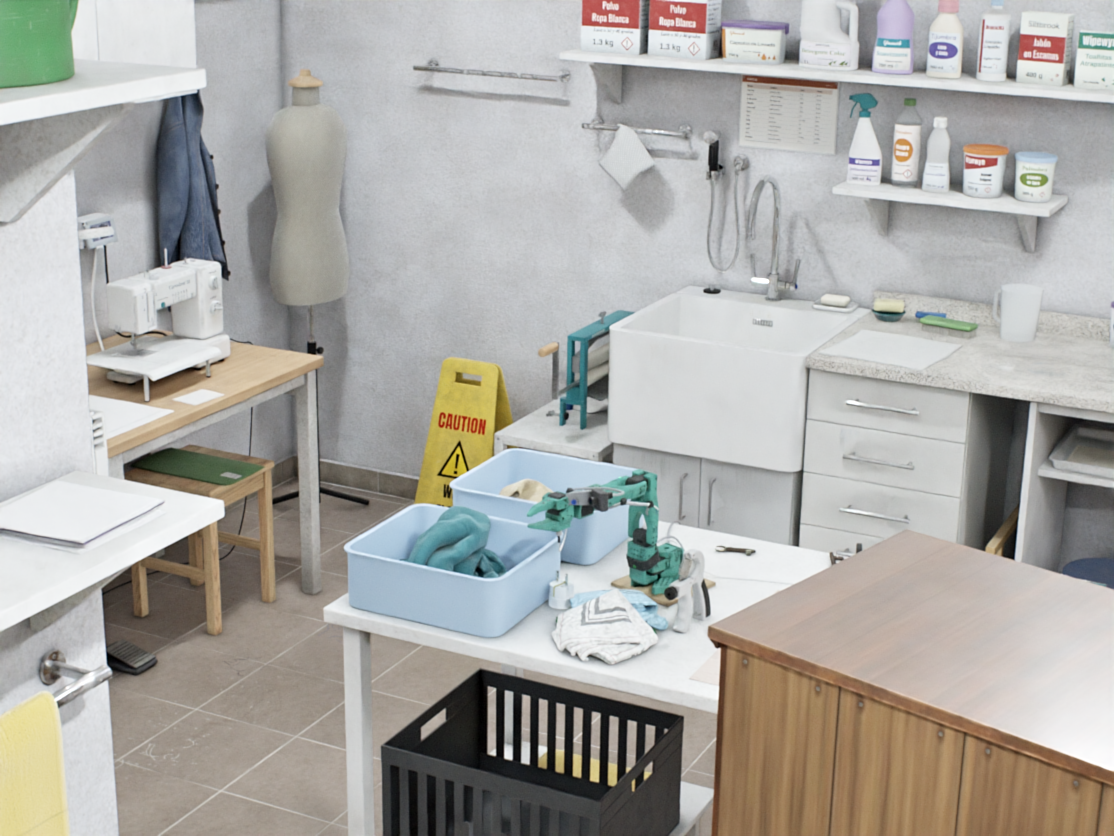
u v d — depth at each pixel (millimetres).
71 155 1926
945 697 2210
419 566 3433
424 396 6296
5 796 2020
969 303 5326
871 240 5427
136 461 5379
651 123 5642
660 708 4922
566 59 5448
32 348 2080
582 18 5462
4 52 1756
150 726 4763
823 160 5426
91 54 4917
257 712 4853
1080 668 2294
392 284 6230
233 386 5112
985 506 5208
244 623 5398
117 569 1933
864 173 5209
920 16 5181
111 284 5011
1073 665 2302
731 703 2413
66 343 2132
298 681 5036
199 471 5309
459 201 6024
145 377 4934
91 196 5422
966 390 4773
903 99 5268
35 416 2102
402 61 5977
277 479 6536
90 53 4913
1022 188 5018
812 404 5019
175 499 2090
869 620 2426
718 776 2458
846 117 5359
